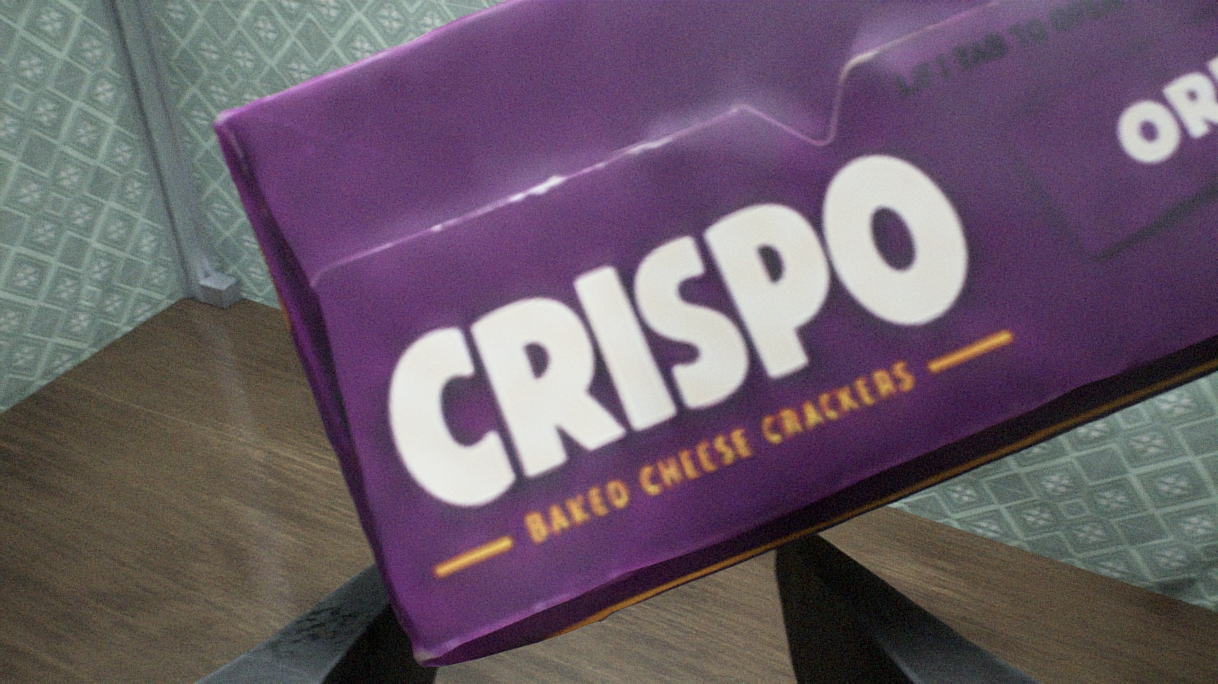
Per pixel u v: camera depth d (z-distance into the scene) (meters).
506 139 0.082
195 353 0.812
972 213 0.079
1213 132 0.079
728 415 0.077
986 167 0.079
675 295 0.079
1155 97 0.080
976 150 0.079
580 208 0.080
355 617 0.092
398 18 0.634
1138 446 0.590
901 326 0.078
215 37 0.714
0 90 0.647
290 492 0.674
